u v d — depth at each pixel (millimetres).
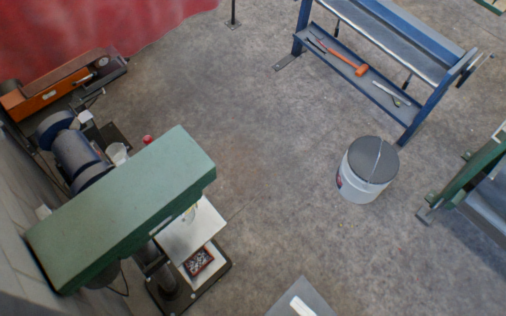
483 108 3348
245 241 2698
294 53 3558
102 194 1263
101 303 1700
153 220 1263
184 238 1761
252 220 2777
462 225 2796
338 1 2745
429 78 2395
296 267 2614
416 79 3499
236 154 3053
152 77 3436
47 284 1125
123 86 3376
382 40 2556
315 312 1705
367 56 3630
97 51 2381
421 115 2757
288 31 3776
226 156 3042
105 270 1332
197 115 3237
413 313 2483
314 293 1746
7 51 2366
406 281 2585
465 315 2484
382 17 2616
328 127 3207
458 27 3863
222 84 3414
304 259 2643
